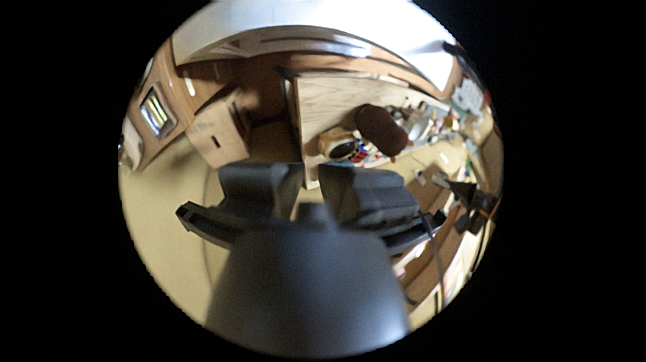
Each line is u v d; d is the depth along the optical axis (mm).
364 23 77
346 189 51
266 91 755
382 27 77
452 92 1138
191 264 191
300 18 69
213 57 126
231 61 341
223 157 579
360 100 244
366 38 106
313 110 235
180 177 342
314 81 182
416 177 566
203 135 416
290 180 71
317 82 185
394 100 266
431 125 337
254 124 908
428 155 686
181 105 101
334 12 61
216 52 105
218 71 236
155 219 114
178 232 219
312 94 204
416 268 253
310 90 195
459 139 1100
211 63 176
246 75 587
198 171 514
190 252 230
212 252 329
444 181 136
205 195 513
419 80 913
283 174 58
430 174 571
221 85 278
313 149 336
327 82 190
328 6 50
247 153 637
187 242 245
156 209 137
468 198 79
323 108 238
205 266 266
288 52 553
